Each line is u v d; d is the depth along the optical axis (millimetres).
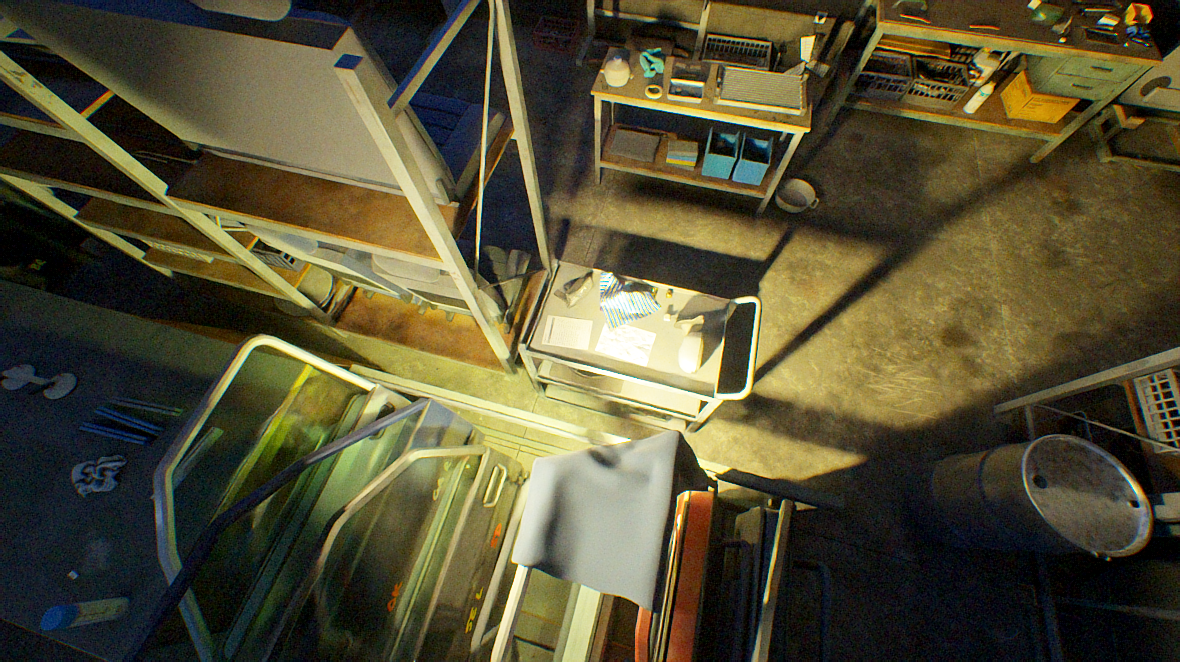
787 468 2442
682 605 1505
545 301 1931
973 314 2876
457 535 1570
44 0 1032
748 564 1579
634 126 3363
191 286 2811
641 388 2117
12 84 1242
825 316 2875
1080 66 2863
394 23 4416
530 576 1158
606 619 1595
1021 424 2438
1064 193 3346
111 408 1732
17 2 1068
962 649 2066
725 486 2401
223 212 1643
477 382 2681
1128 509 1677
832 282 2994
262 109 1252
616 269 3052
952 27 2883
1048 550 1783
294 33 946
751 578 1602
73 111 1360
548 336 1864
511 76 1599
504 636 1084
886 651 2064
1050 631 1932
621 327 1883
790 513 1559
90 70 1297
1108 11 2901
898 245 3133
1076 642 2076
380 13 4498
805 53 3578
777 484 1666
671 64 2802
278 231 1750
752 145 3164
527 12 4251
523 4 4197
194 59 1102
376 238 1555
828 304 2916
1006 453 1871
